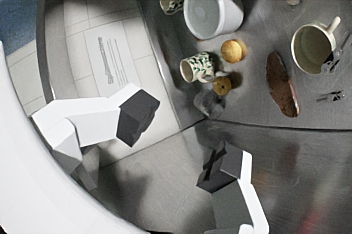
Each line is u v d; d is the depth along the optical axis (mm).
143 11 635
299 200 137
